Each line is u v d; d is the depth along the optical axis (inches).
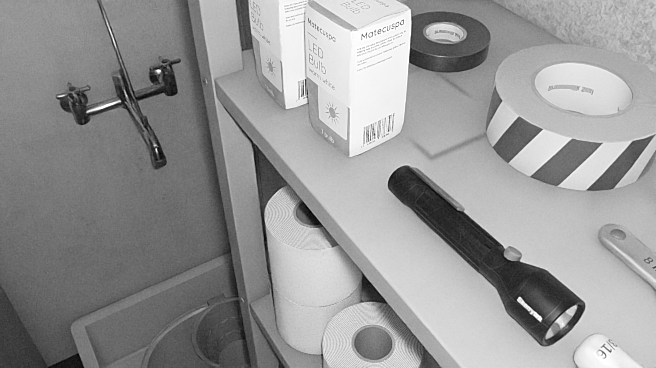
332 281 27.68
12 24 48.17
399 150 20.91
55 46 50.89
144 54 55.47
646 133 18.35
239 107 22.79
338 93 19.35
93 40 52.28
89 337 69.45
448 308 16.22
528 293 15.05
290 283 28.03
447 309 16.20
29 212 58.57
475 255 16.44
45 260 62.74
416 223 18.45
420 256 17.52
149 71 56.59
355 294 29.69
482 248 16.40
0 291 59.41
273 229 26.95
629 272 17.05
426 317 16.02
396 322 28.09
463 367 14.99
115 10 51.80
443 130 21.69
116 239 66.05
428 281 16.87
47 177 57.44
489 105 21.35
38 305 65.62
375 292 32.44
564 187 19.45
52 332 68.88
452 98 23.08
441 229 17.36
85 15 50.73
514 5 27.97
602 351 14.05
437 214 17.46
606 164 18.64
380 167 20.29
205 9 22.27
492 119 20.68
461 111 22.49
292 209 27.83
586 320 15.92
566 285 16.74
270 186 68.81
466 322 15.90
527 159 19.57
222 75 24.29
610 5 23.74
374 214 18.73
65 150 56.82
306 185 19.72
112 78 52.67
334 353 26.96
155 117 59.87
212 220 71.99
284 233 26.77
